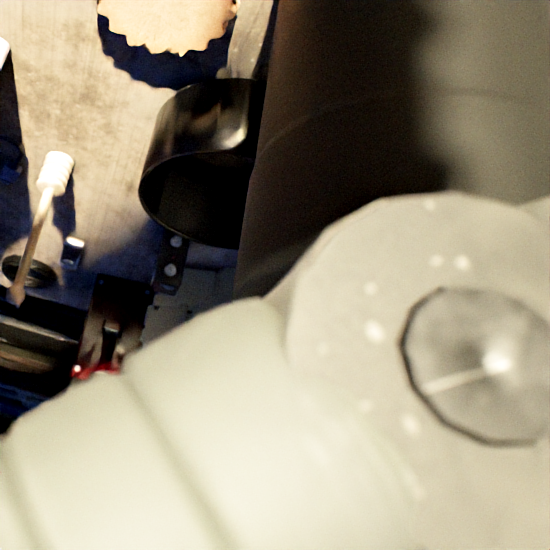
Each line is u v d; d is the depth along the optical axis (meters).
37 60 0.309
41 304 1.339
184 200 0.339
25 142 0.383
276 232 0.131
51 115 0.349
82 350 0.512
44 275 0.564
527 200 0.108
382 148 0.121
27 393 1.244
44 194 0.373
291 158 0.138
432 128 0.118
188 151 0.260
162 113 0.297
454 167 0.113
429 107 0.121
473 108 0.119
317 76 0.146
